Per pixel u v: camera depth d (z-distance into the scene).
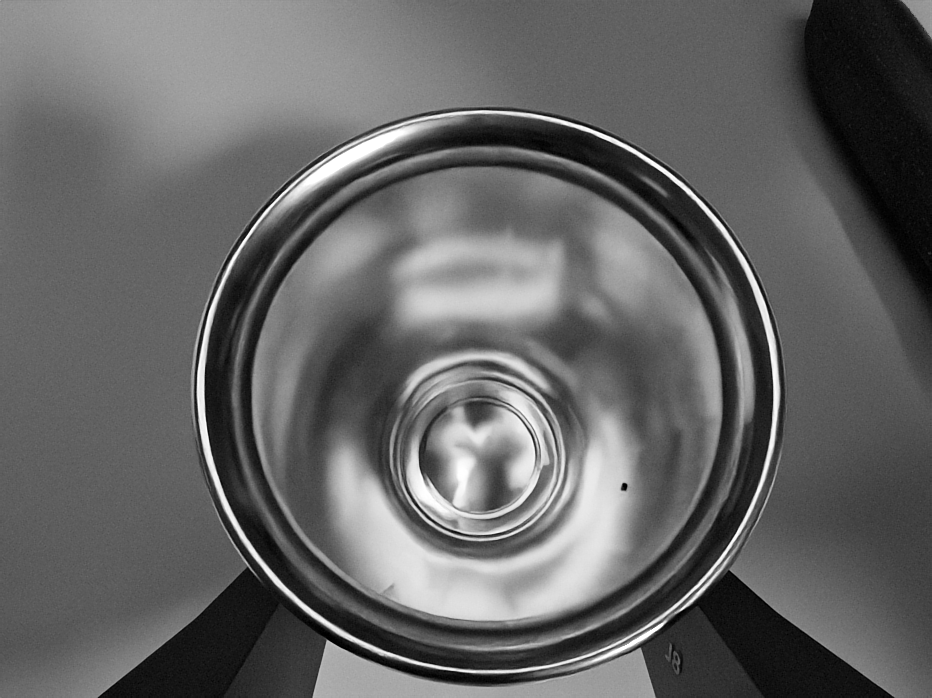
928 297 0.185
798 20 0.215
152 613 0.162
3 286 0.189
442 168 0.091
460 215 0.104
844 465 0.171
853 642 0.158
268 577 0.070
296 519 0.079
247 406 0.081
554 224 0.103
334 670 0.158
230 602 0.084
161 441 0.175
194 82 0.209
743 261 0.080
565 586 0.088
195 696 0.068
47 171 0.200
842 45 0.178
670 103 0.204
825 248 0.190
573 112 0.203
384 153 0.087
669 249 0.088
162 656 0.074
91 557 0.166
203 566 0.166
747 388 0.078
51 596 0.163
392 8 0.217
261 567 0.070
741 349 0.080
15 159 0.202
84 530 0.168
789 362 0.180
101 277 0.189
